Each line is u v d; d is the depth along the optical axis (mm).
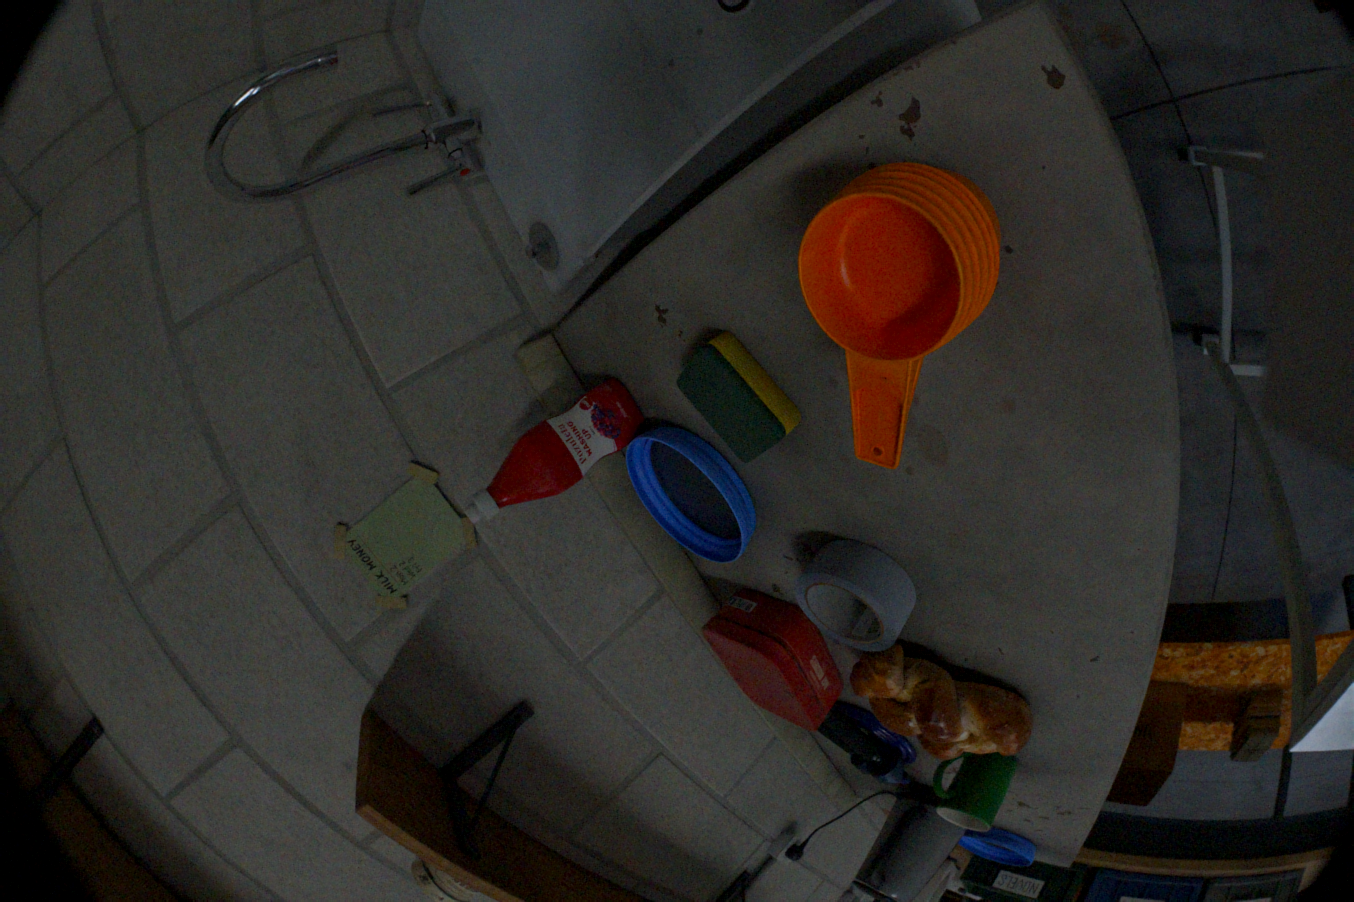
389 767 316
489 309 550
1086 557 223
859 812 929
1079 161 132
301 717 335
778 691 512
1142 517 183
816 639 509
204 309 317
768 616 520
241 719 282
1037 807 386
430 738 429
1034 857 466
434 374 502
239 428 346
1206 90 300
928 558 330
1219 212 342
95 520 194
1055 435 209
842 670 535
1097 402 182
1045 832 401
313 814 299
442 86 499
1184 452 687
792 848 710
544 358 558
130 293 239
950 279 152
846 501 364
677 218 757
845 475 350
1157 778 535
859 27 190
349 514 422
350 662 391
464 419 520
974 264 131
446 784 391
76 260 160
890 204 151
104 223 188
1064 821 356
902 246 159
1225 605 658
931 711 335
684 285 358
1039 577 259
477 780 450
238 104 183
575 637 570
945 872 828
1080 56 470
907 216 150
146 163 222
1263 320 416
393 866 338
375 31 425
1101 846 423
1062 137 132
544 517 569
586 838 516
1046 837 406
